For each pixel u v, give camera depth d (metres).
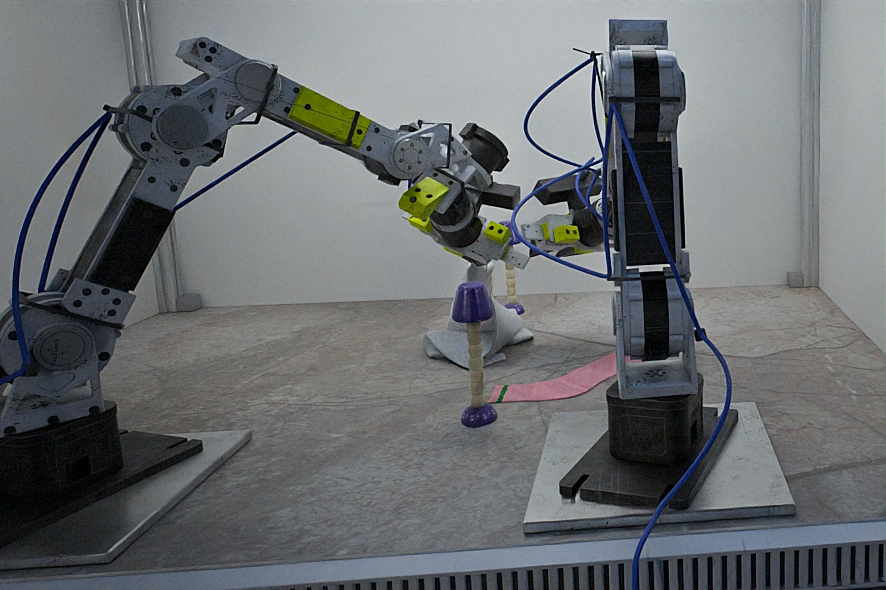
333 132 0.874
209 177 1.418
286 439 0.874
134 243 0.743
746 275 1.557
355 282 1.476
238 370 1.104
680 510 0.691
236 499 0.742
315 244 1.457
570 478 0.731
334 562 0.643
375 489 0.758
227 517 0.710
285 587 0.614
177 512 0.720
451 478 0.778
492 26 1.431
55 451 0.703
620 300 0.773
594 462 0.763
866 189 1.202
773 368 1.082
